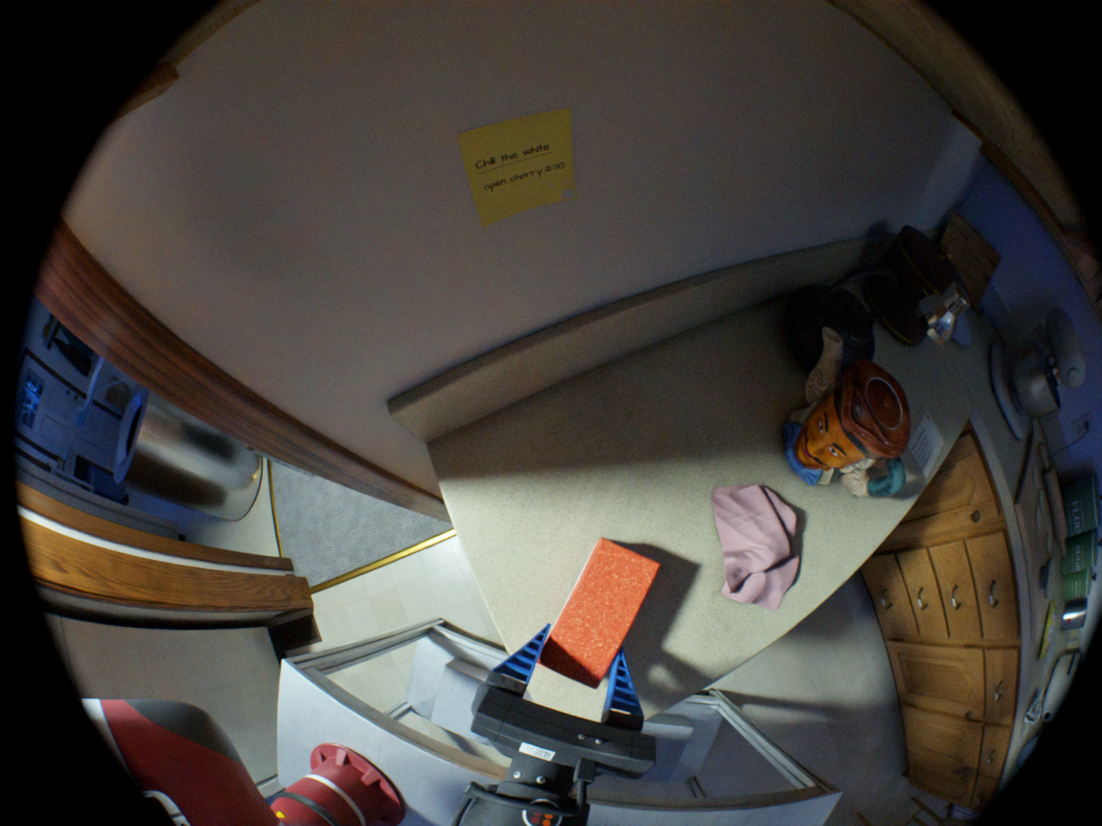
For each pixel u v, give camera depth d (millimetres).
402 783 325
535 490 406
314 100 83
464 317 299
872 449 263
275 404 253
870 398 272
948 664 510
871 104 160
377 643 695
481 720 166
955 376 447
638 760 153
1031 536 268
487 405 418
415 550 1247
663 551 376
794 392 440
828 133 210
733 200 288
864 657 972
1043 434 366
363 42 68
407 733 389
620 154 205
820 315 374
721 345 469
